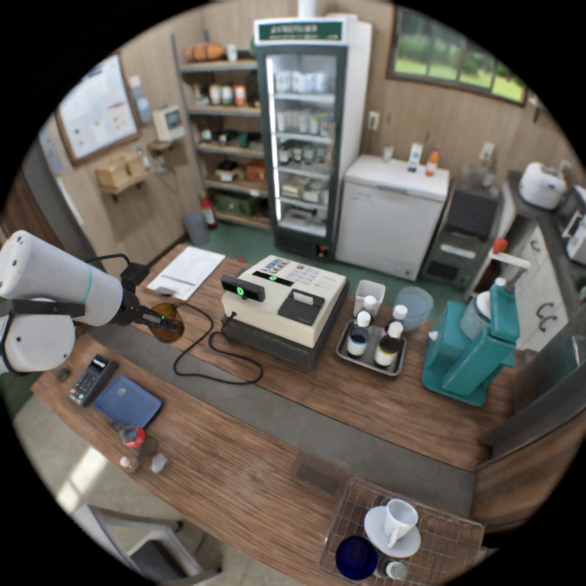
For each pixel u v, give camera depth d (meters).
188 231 2.697
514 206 1.665
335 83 1.521
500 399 0.777
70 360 0.870
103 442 0.695
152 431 0.723
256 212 3.025
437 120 1.938
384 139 2.205
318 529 0.576
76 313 0.381
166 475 0.649
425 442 0.705
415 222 2.011
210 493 0.625
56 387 0.799
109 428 0.722
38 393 0.779
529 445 0.473
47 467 1.354
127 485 1.354
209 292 1.091
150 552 0.919
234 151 2.372
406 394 0.800
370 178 1.933
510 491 0.467
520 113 1.633
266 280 0.868
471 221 1.926
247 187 2.612
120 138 1.822
